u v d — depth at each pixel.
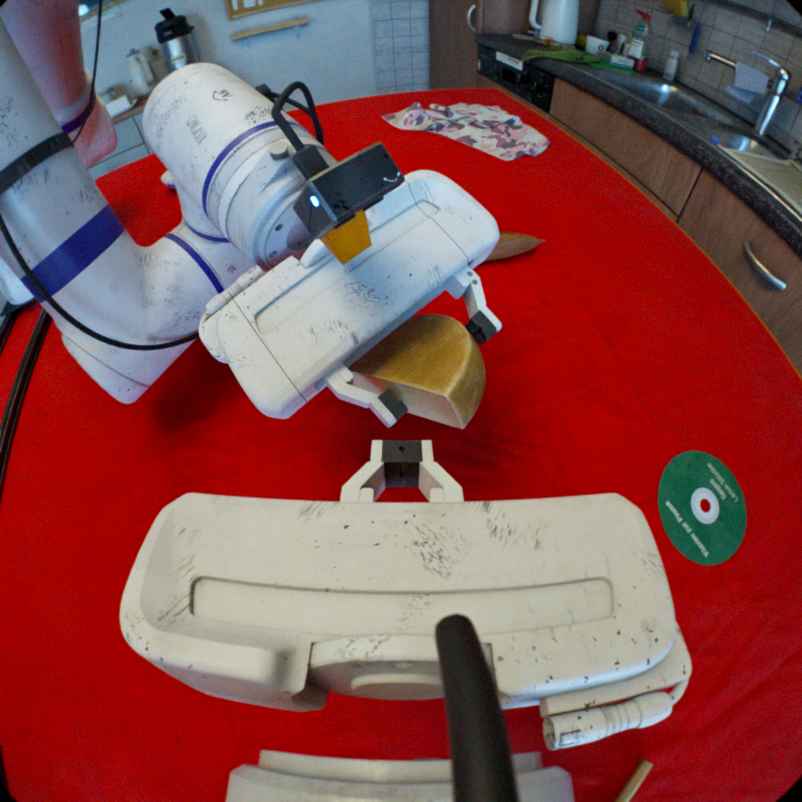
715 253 0.562
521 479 0.323
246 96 0.208
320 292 0.218
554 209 0.538
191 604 0.103
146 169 0.783
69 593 0.273
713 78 0.700
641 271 0.459
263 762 0.063
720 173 0.468
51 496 0.328
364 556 0.121
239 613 0.103
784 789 0.118
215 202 0.212
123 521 0.315
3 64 0.104
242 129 0.196
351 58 1.568
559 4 0.822
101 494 0.330
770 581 0.239
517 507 0.136
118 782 0.177
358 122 0.776
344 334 0.212
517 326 0.413
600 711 0.081
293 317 0.211
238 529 0.128
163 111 0.205
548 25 0.906
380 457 0.173
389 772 0.052
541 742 0.207
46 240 0.183
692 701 0.200
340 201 0.148
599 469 0.321
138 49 1.169
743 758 0.155
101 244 0.219
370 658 0.082
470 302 0.244
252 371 0.202
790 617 0.215
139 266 0.259
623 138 0.691
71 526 0.310
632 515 0.128
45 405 0.397
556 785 0.051
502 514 0.134
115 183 0.772
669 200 0.635
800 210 0.380
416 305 0.252
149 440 0.362
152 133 0.220
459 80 1.412
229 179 0.200
